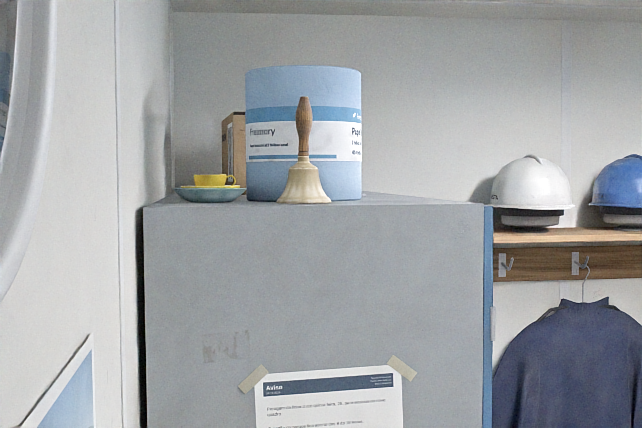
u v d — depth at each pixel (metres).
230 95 2.264
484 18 2.347
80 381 0.616
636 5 2.171
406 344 1.143
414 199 1.351
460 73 2.346
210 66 2.252
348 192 1.295
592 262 2.410
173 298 1.097
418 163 2.344
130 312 1.019
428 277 1.142
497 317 2.399
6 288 0.251
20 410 0.437
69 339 0.589
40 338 0.491
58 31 0.561
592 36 2.392
